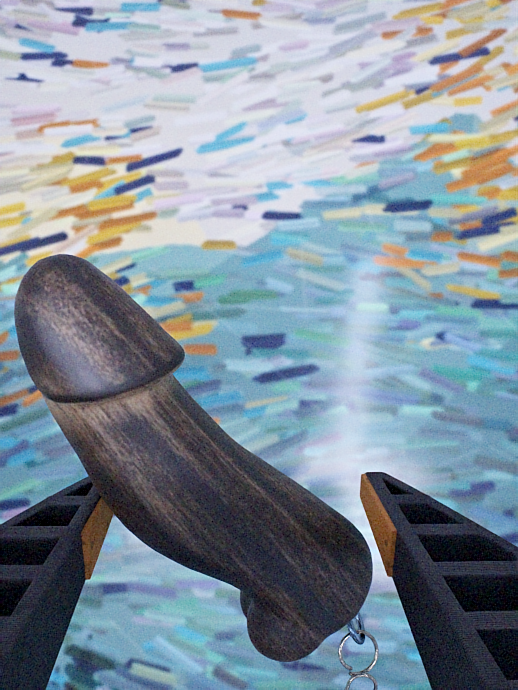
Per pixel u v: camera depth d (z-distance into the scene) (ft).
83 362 0.271
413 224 1.149
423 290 1.133
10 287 1.173
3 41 1.238
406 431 1.103
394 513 0.333
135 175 1.188
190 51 1.215
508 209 1.143
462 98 1.174
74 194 1.190
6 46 1.237
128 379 0.277
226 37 1.214
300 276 1.147
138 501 0.301
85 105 1.212
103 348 0.273
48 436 1.135
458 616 0.238
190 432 0.311
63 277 0.273
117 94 1.211
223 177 1.179
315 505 0.368
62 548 0.290
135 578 1.095
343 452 1.104
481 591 0.273
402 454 1.098
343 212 1.158
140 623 1.085
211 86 1.203
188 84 1.206
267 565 0.332
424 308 1.128
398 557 0.312
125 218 1.179
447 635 0.237
